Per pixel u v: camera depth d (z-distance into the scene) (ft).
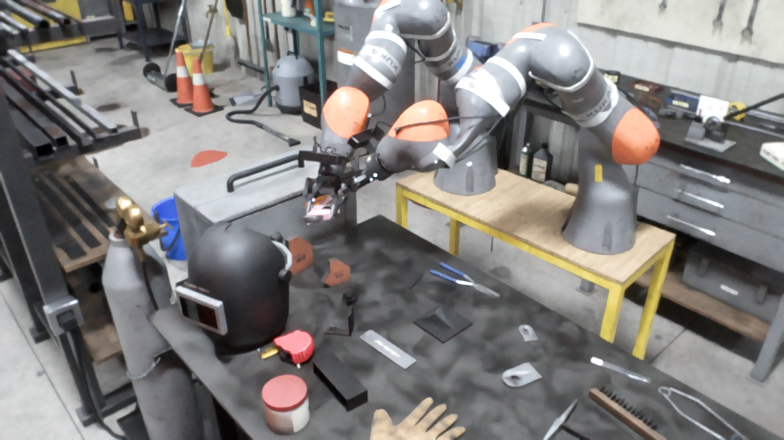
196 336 4.747
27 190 6.164
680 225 8.457
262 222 6.059
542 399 4.194
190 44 20.265
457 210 7.227
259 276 4.318
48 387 8.190
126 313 5.695
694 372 8.463
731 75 9.248
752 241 7.779
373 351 4.609
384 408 4.125
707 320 9.435
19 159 6.006
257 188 6.255
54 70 20.974
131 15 25.044
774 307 8.213
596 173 6.226
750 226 7.734
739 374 8.423
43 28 5.692
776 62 8.585
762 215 7.576
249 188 6.276
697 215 8.222
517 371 4.384
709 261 8.738
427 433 3.919
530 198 7.438
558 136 11.957
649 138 5.735
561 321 4.912
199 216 5.899
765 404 7.943
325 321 4.910
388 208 12.502
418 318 4.912
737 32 8.833
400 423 3.991
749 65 8.961
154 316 4.955
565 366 4.470
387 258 5.693
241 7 18.776
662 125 8.429
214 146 15.228
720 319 8.436
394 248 5.841
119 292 5.575
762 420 7.711
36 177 8.325
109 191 7.999
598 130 5.673
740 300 8.561
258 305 4.384
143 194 13.021
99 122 6.705
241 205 5.944
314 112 16.066
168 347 6.050
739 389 8.179
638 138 5.694
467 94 4.937
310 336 4.542
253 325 4.455
